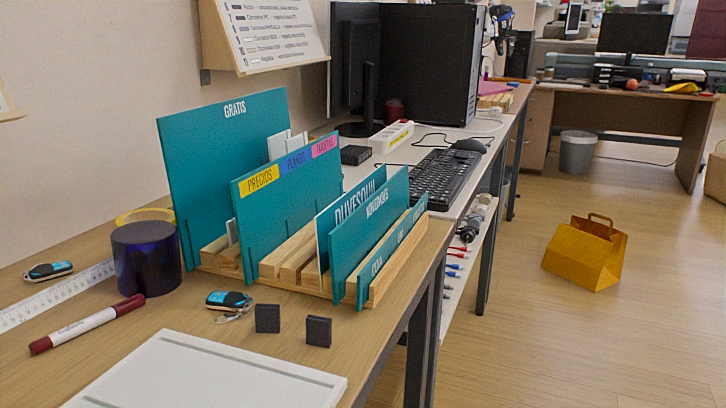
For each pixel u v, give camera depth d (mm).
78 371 581
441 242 925
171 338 621
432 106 1821
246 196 728
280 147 939
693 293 2606
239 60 1111
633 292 2600
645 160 4956
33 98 809
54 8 820
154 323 671
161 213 970
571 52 5604
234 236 822
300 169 872
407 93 1838
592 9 7154
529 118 4251
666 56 10058
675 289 2639
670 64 4434
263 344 635
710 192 3971
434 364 1202
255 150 929
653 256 2993
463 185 1195
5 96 655
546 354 2111
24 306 674
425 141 1629
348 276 732
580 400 1866
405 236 866
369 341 645
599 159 4950
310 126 1731
